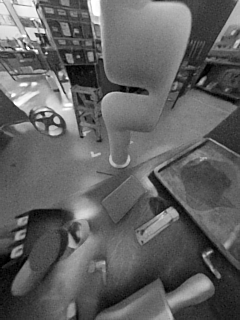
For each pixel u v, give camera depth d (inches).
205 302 5.66
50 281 5.98
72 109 92.99
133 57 5.24
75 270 6.30
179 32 4.38
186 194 9.58
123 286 5.94
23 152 56.15
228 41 111.03
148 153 58.68
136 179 10.04
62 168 49.96
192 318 5.31
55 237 4.25
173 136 70.42
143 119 7.88
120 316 5.17
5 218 35.47
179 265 6.58
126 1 4.11
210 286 5.17
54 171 48.69
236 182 10.62
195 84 142.43
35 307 5.39
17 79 154.66
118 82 7.03
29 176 46.52
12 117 62.24
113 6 4.26
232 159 12.35
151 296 5.63
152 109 7.16
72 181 45.54
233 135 16.04
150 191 9.81
